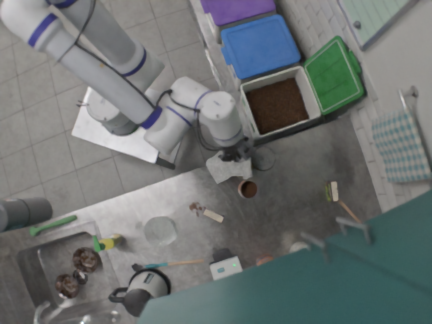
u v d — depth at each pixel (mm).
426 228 544
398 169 1039
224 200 1397
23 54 2387
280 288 570
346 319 369
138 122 980
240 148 1047
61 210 2287
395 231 612
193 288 758
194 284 1366
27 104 2352
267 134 1461
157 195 1397
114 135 1549
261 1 1502
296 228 1388
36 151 2322
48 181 2304
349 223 678
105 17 995
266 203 1396
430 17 716
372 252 559
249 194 1345
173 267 1372
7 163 2313
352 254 599
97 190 2301
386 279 428
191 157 2323
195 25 2261
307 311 438
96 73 879
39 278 1488
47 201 2267
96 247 1155
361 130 1359
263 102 1590
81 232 1434
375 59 1067
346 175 1407
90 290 1544
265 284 621
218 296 644
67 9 875
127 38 1148
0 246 1371
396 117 961
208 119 945
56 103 2353
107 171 2313
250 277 699
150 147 1545
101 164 2317
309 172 1408
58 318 1388
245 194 1345
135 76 1272
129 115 964
